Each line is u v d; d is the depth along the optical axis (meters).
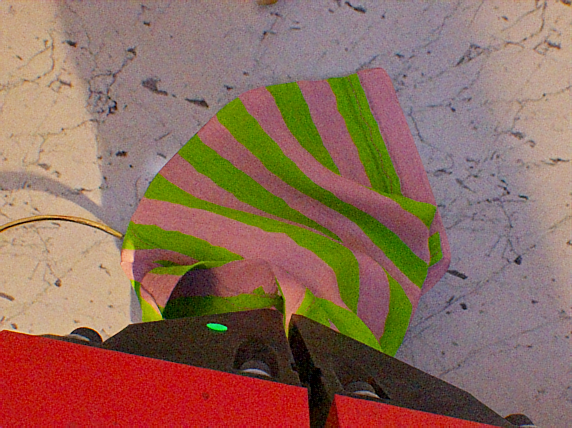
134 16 0.183
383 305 0.163
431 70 0.179
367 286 0.158
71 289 0.198
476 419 0.058
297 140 0.177
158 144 0.189
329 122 0.181
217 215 0.157
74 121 0.190
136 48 0.185
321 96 0.176
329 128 0.181
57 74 0.188
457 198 0.185
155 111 0.187
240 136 0.173
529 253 0.186
